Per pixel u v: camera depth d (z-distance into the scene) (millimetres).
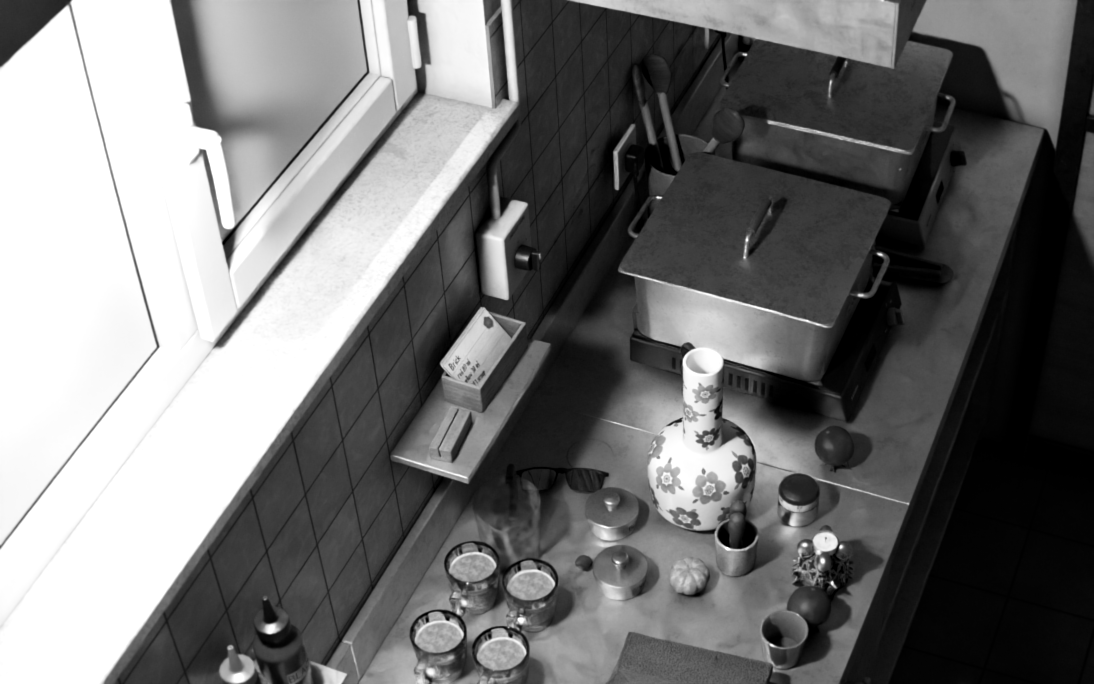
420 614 2586
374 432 2386
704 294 2735
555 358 2952
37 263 1828
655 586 2603
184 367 2114
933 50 3170
